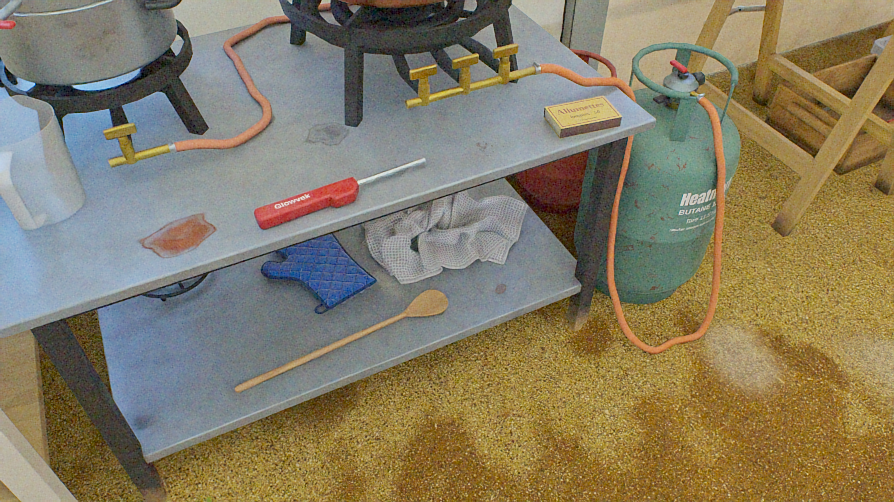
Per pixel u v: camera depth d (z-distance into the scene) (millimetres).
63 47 950
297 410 1431
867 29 2606
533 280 1473
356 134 1133
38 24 923
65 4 913
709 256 1748
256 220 972
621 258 1511
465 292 1449
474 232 1521
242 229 972
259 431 1396
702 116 1374
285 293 1447
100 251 941
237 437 1386
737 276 1699
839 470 1334
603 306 1631
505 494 1302
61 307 871
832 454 1358
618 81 1225
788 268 1718
